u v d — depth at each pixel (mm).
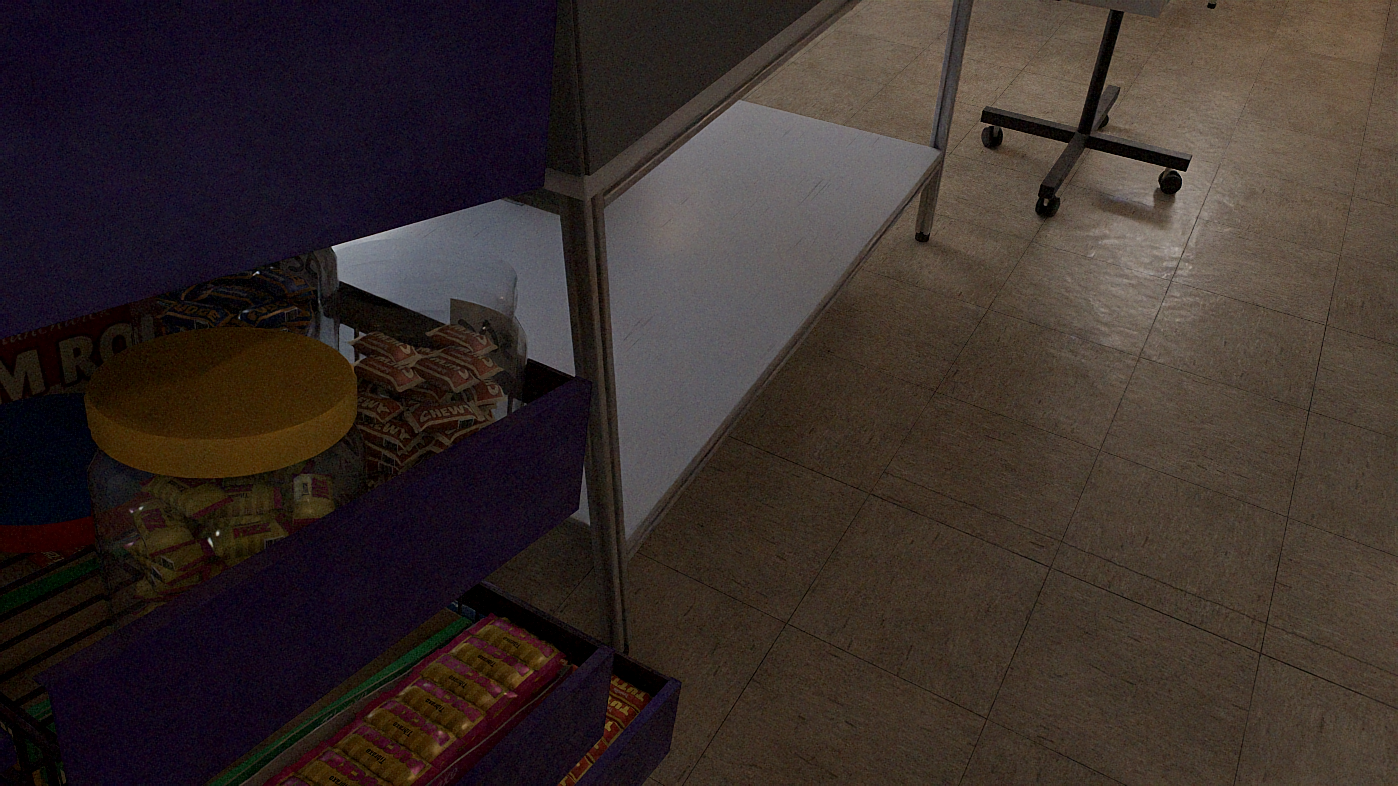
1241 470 1702
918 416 1799
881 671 1398
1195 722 1341
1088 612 1476
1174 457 1725
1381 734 1330
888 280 2123
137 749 425
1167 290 2103
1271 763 1298
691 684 1379
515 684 825
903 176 1997
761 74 1176
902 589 1506
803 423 1782
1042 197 2259
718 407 1470
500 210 1886
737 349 1574
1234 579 1525
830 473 1689
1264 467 1708
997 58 3016
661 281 1714
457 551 589
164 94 336
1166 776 1283
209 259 373
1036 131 2484
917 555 1556
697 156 2054
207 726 457
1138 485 1673
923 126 2669
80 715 393
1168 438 1761
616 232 1831
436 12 430
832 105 2762
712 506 1630
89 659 393
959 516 1618
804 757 1299
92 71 313
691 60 983
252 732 485
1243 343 1968
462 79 458
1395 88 2877
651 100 940
